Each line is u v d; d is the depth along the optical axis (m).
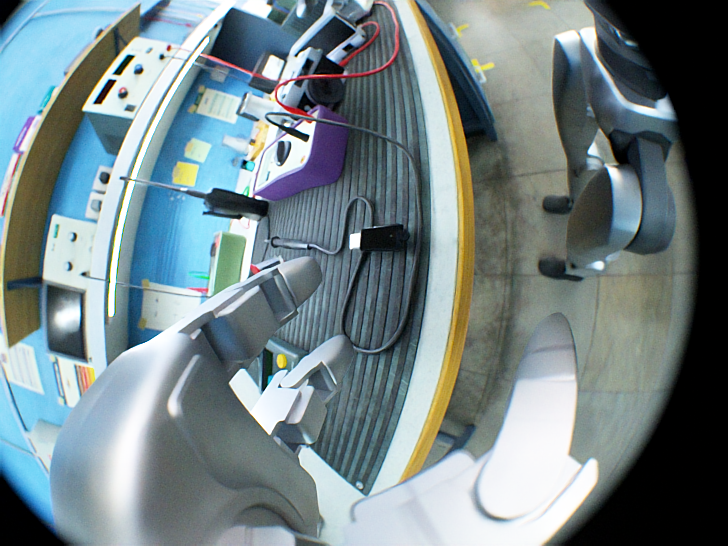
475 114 0.629
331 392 0.111
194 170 0.631
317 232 0.249
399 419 0.123
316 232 0.250
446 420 0.657
